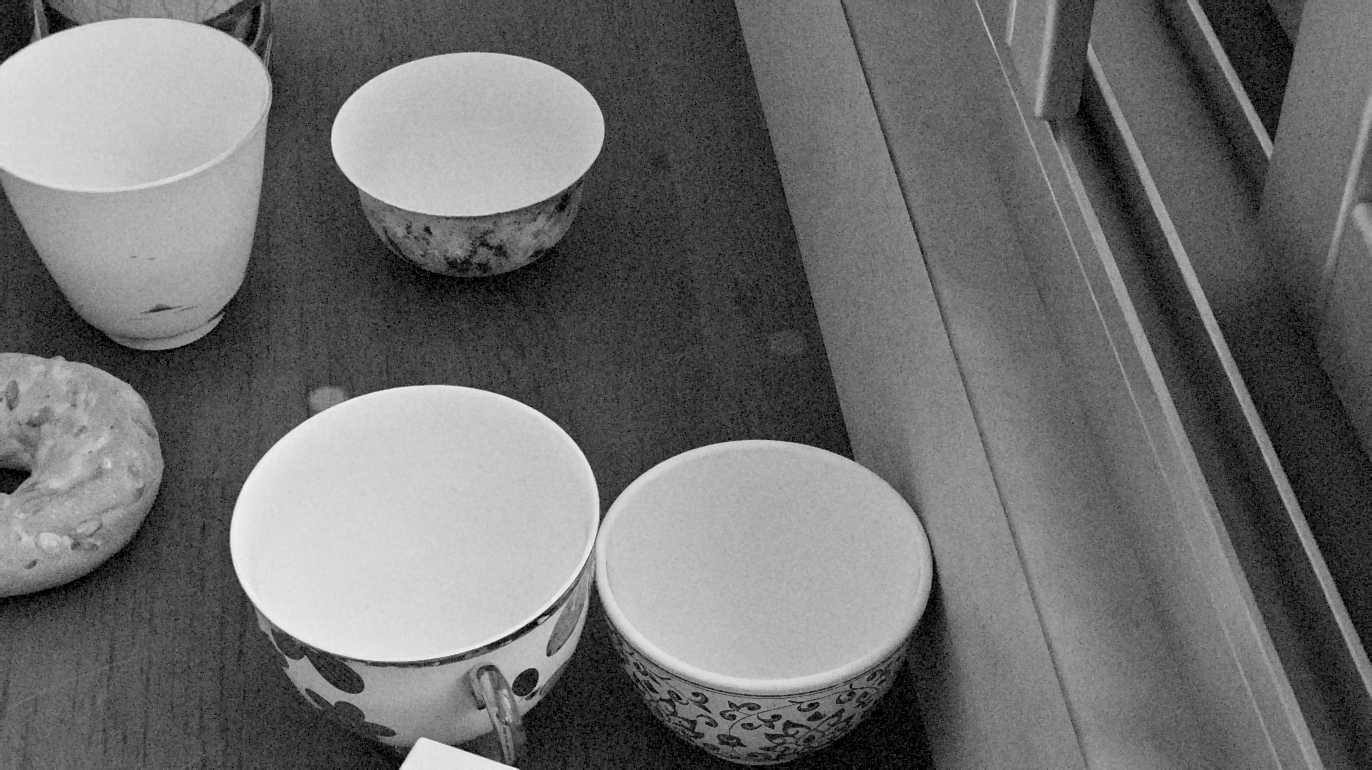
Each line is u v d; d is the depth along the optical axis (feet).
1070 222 1.736
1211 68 1.861
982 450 1.727
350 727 1.883
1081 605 1.611
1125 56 1.911
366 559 2.046
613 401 2.333
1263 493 1.524
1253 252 1.728
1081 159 1.809
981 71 1.973
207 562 2.169
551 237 2.405
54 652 2.088
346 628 2.027
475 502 2.045
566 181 2.496
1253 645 1.409
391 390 1.977
